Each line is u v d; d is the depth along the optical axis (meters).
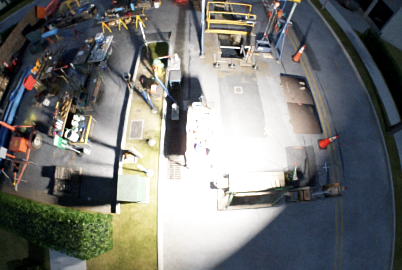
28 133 4.994
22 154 4.730
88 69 5.586
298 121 5.366
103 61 6.192
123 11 6.553
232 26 6.980
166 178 4.962
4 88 6.125
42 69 5.591
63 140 4.246
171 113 5.258
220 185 4.265
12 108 5.557
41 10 7.213
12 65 6.732
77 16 7.316
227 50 7.237
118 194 3.829
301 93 5.732
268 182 4.024
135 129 5.286
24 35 7.007
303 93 5.734
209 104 4.713
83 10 7.511
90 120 5.135
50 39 6.921
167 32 6.904
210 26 6.960
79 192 4.773
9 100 5.628
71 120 5.268
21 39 6.863
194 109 4.668
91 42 5.828
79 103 4.902
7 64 6.304
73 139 4.713
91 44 5.799
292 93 5.722
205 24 7.014
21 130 5.005
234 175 4.074
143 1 7.390
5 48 5.792
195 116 4.602
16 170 4.527
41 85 5.809
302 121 5.367
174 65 5.415
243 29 6.920
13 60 6.530
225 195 4.698
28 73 6.243
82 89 5.159
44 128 5.532
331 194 3.771
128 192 3.846
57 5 8.934
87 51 5.669
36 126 5.103
